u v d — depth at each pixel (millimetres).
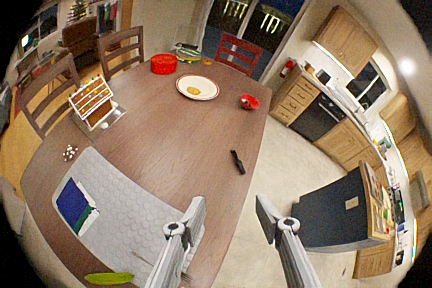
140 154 416
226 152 538
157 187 380
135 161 397
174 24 1570
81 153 322
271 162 1594
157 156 435
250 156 565
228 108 694
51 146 260
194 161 472
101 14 1449
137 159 403
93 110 346
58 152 272
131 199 328
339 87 1693
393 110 1052
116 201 305
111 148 385
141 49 848
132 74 624
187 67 817
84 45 1080
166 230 80
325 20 1040
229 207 419
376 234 339
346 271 864
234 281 750
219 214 396
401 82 735
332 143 1881
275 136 1897
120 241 247
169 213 348
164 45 1739
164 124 515
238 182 481
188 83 706
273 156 1661
